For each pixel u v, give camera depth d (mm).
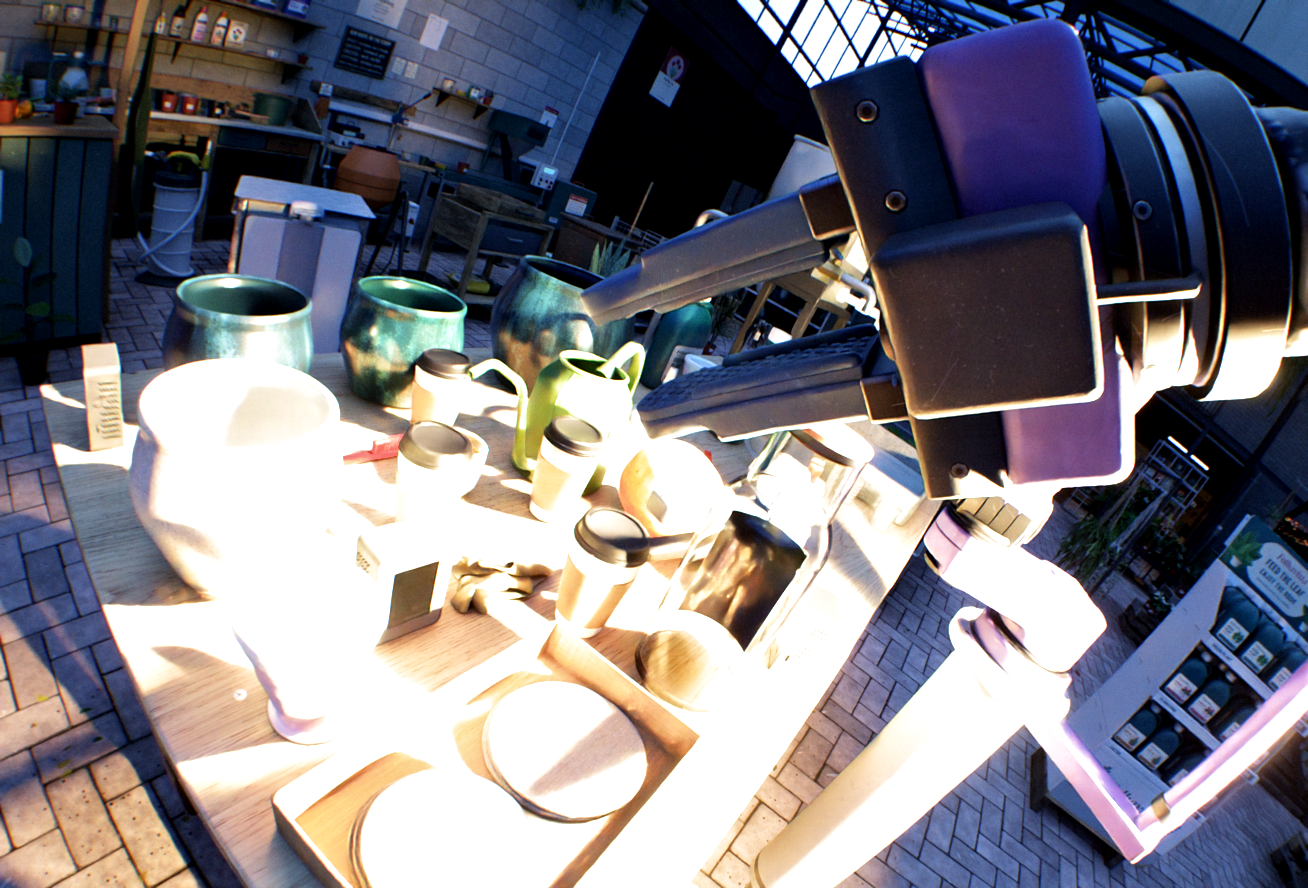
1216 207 65
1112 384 97
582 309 766
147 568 326
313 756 304
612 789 379
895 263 84
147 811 774
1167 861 2182
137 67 2024
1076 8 3253
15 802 606
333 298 1433
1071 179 77
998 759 2256
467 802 317
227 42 2339
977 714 572
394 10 3187
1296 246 64
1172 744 1743
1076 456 110
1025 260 74
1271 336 70
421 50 3649
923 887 1532
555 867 325
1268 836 3005
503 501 613
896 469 1471
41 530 1000
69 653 870
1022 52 66
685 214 8298
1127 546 2910
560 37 4547
